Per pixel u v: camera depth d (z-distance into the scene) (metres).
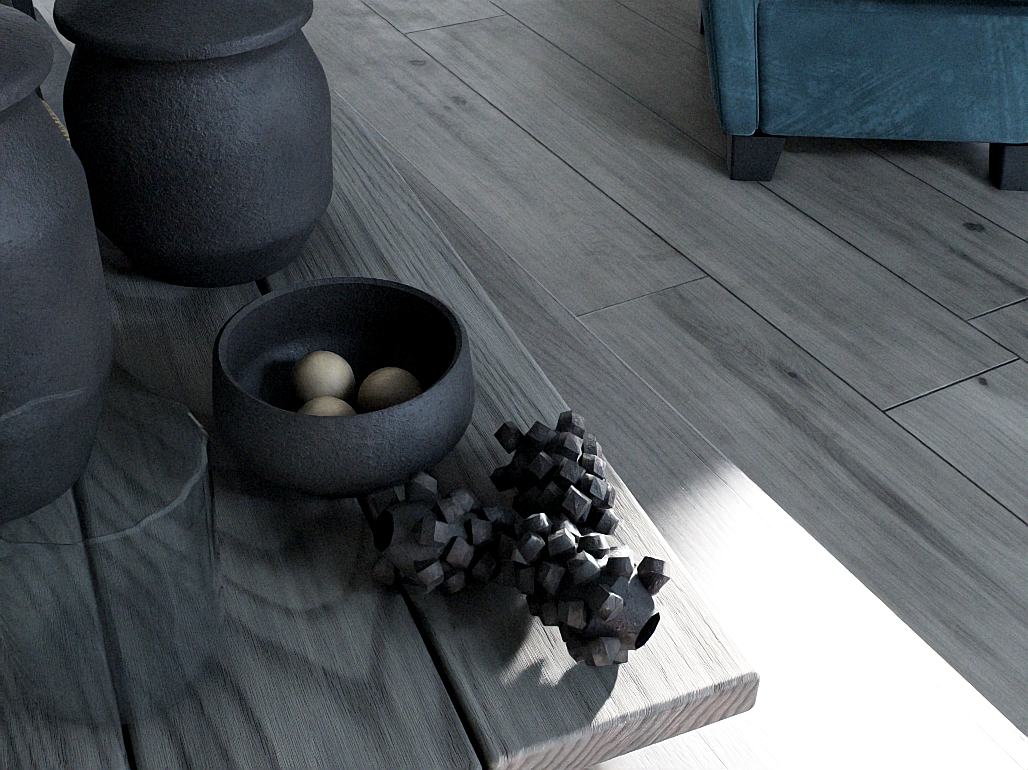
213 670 0.453
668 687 0.452
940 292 1.798
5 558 0.495
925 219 1.966
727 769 0.479
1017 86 1.930
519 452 0.501
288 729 0.433
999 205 2.008
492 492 0.533
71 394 0.484
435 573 0.455
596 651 0.429
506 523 0.486
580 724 0.438
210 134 0.584
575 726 0.437
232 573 0.491
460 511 0.460
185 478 0.535
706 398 1.585
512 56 2.440
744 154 2.026
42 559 0.495
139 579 0.487
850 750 0.488
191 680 0.449
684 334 1.697
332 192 0.738
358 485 0.491
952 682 0.516
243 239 0.621
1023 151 2.007
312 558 0.499
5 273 0.435
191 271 0.635
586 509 0.482
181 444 0.552
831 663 0.522
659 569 0.442
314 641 0.465
